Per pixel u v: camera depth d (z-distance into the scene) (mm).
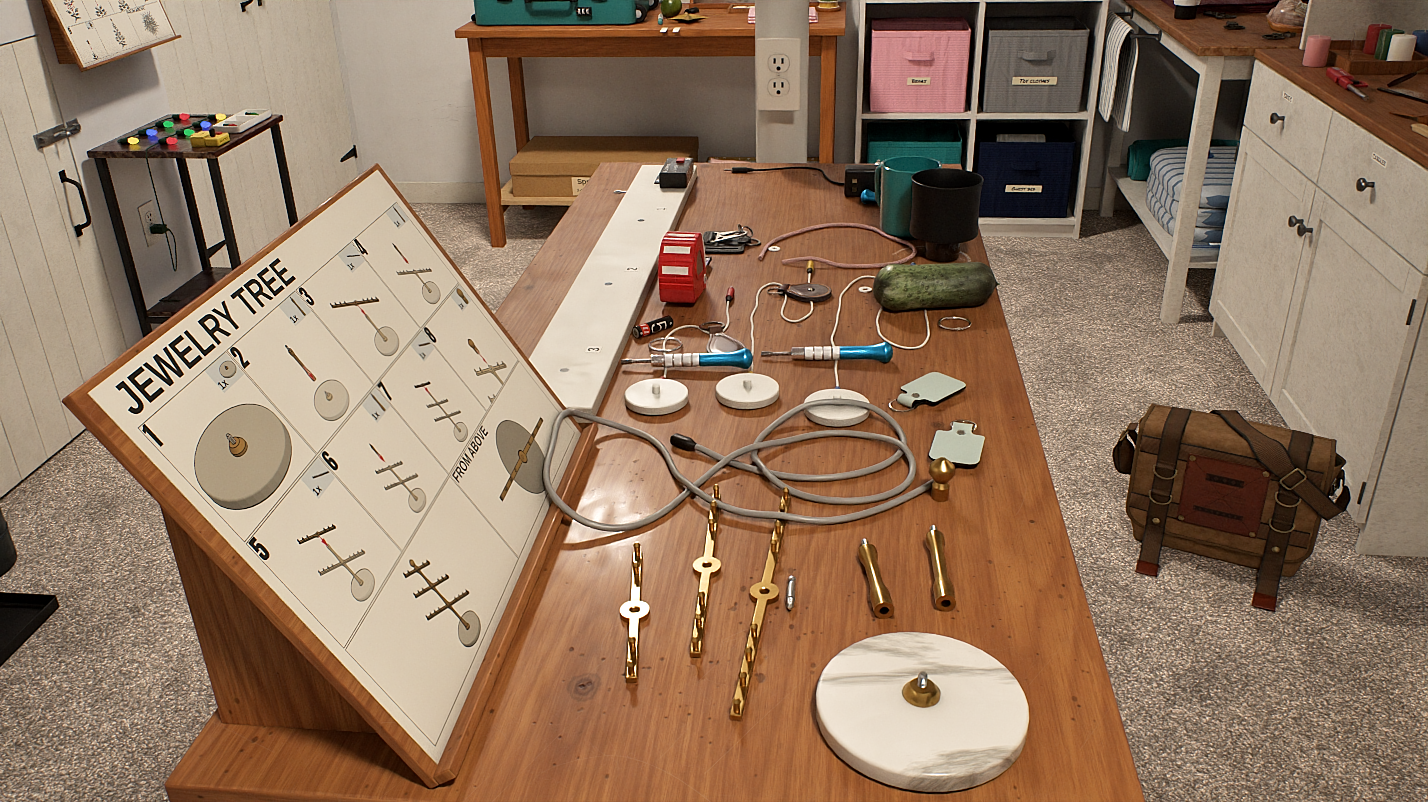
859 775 708
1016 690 748
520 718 760
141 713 2021
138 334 3160
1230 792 1799
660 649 818
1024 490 994
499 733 748
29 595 2299
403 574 765
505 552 881
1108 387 3037
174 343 683
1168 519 2335
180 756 1926
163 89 3243
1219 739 1900
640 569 896
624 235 1558
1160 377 3081
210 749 742
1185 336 3308
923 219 1451
